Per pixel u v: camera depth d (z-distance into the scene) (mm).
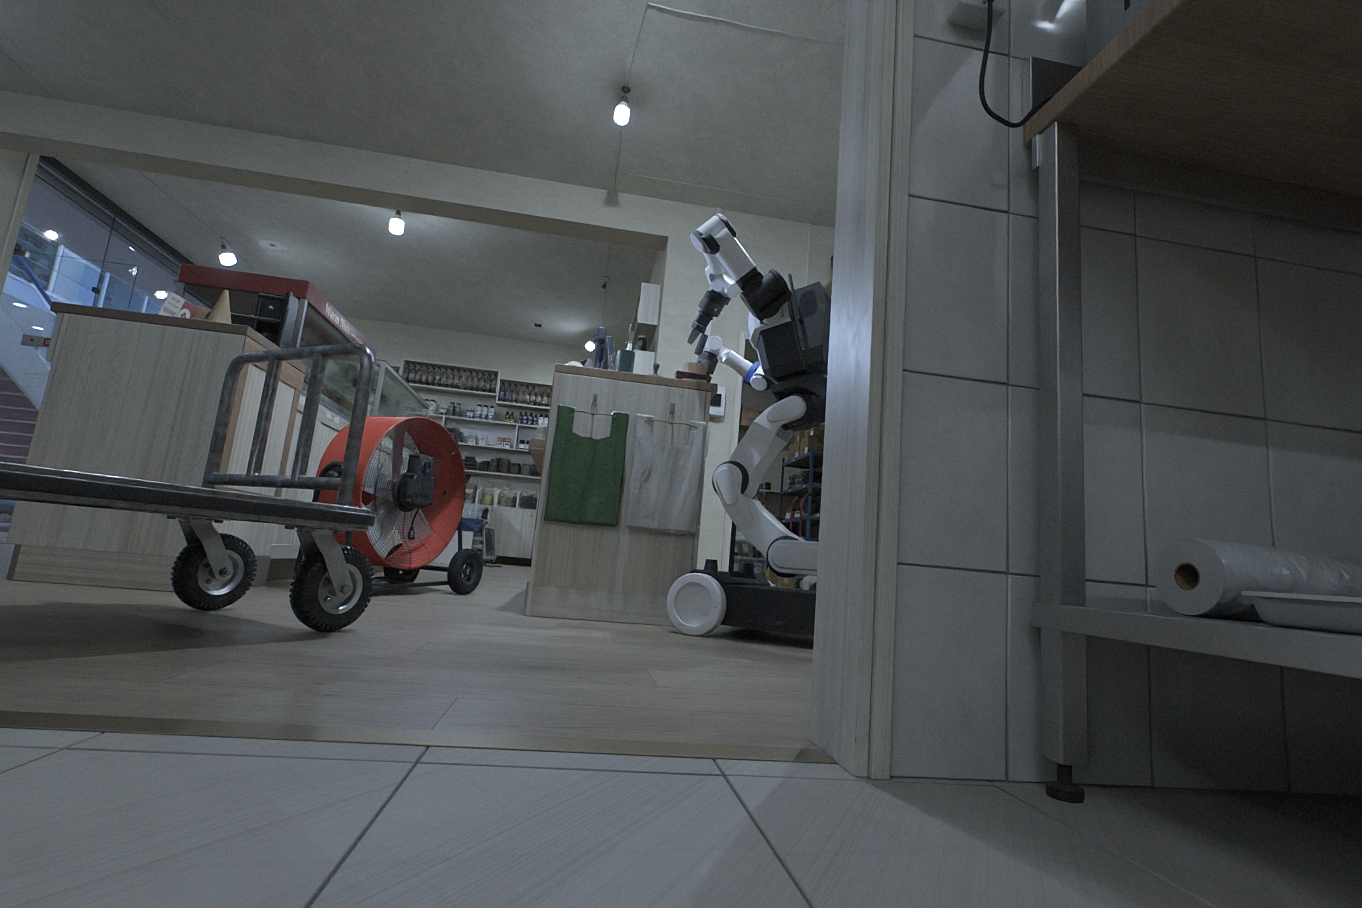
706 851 549
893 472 844
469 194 5316
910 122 929
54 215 6887
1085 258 955
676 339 5406
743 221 5665
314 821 540
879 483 847
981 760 817
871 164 945
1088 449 908
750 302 2310
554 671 1304
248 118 4956
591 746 810
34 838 472
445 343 9466
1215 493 929
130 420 2175
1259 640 557
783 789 719
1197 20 731
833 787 741
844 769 813
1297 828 738
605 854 527
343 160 5195
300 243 7048
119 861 452
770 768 791
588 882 479
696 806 649
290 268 7750
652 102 4402
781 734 959
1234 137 907
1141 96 848
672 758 798
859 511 853
